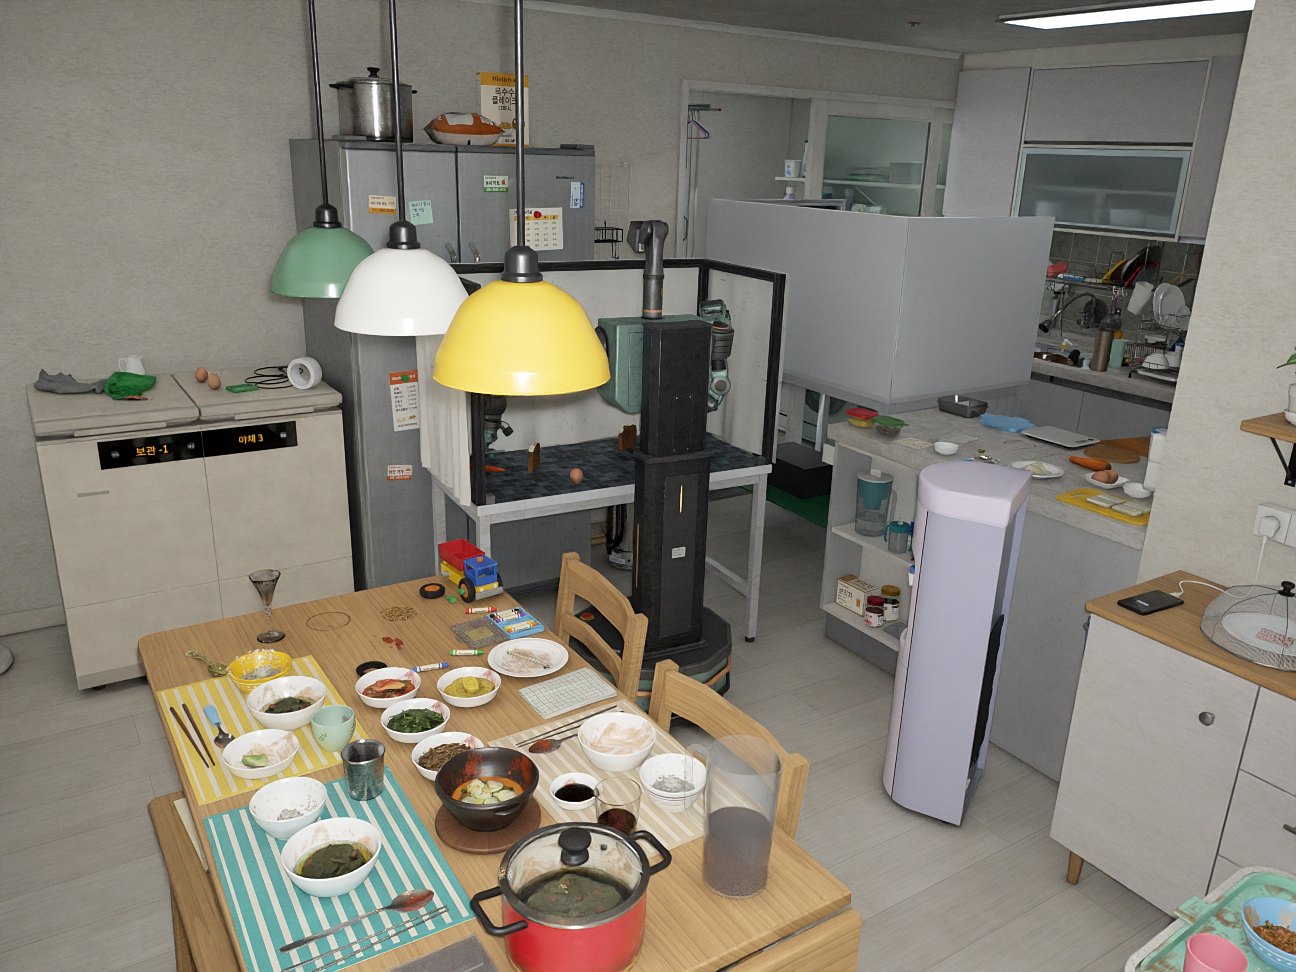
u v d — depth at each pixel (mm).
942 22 4291
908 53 5266
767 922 1422
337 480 3554
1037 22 4017
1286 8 2184
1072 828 2510
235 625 2233
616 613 2262
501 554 3900
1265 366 2331
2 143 3275
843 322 4060
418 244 1539
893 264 3787
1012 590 2856
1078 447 3443
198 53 3505
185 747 1778
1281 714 2033
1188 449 2515
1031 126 5170
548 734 1857
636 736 1817
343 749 1652
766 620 4025
